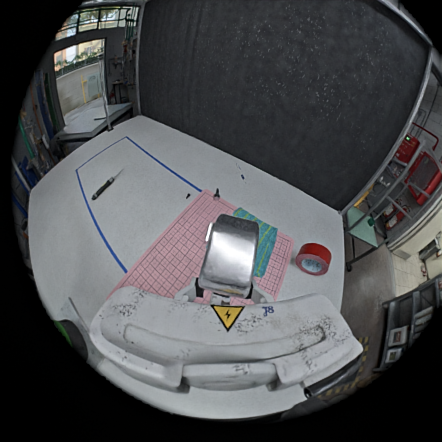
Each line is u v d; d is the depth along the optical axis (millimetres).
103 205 384
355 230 919
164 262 342
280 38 367
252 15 334
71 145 1355
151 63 666
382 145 387
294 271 412
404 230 1103
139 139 748
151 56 629
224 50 485
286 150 656
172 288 295
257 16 331
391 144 357
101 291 185
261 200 624
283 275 395
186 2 328
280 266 418
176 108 812
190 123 831
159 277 304
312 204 679
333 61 333
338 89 388
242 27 388
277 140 649
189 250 395
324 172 613
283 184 740
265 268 393
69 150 1258
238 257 106
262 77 507
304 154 621
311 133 553
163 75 690
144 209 447
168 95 776
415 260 1112
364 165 482
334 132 495
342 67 329
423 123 858
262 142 692
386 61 196
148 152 679
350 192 590
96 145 605
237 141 752
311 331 54
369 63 252
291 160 672
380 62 217
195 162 706
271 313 77
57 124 894
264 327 63
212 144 844
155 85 770
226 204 562
